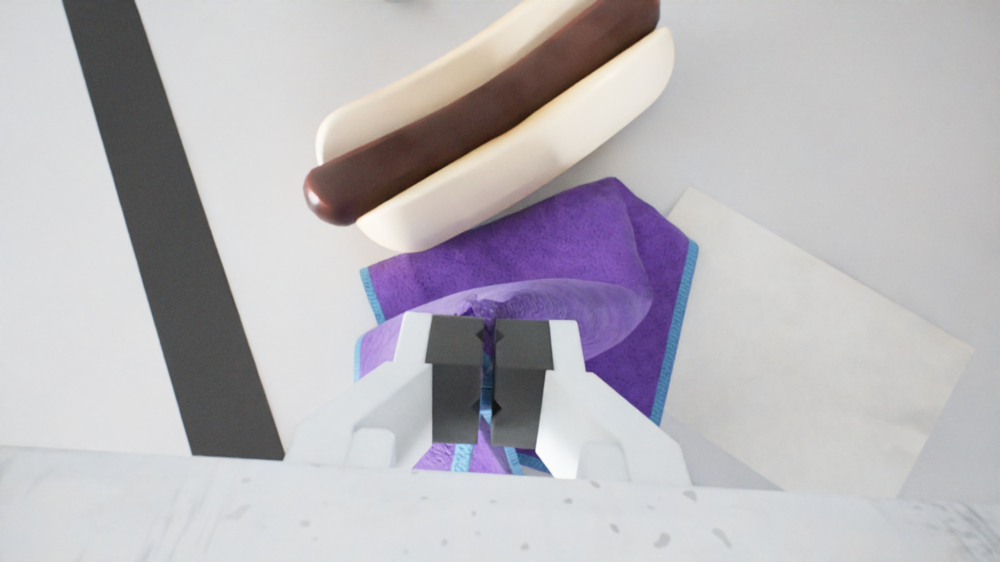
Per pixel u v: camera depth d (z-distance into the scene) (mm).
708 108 276
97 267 271
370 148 229
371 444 89
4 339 264
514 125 242
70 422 252
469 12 297
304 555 65
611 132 245
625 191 260
